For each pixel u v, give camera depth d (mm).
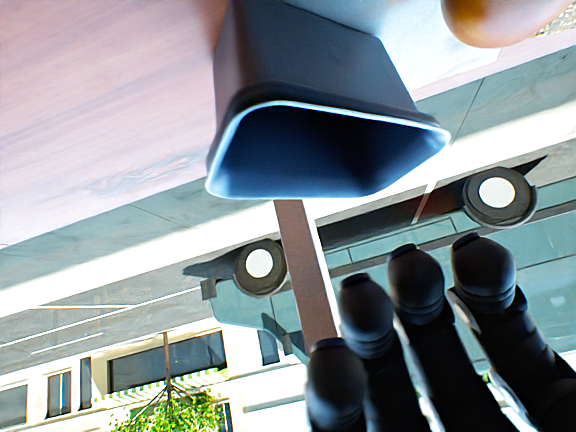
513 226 3826
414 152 307
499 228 3862
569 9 306
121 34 256
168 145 404
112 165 414
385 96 267
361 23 301
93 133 352
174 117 359
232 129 193
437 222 4073
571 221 3719
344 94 235
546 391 103
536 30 238
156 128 369
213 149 228
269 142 305
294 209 481
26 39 241
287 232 473
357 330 94
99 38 254
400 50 346
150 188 493
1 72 261
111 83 297
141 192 497
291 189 311
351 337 100
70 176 415
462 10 232
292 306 4231
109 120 339
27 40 242
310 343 422
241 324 4340
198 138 406
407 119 247
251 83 184
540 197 3868
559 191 3836
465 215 4020
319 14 281
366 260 4149
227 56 249
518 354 108
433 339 114
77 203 482
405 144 312
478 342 118
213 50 290
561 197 3813
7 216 468
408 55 357
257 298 4361
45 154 364
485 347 116
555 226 3744
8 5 218
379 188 357
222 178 268
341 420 81
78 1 226
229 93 236
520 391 108
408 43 340
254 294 4373
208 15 259
